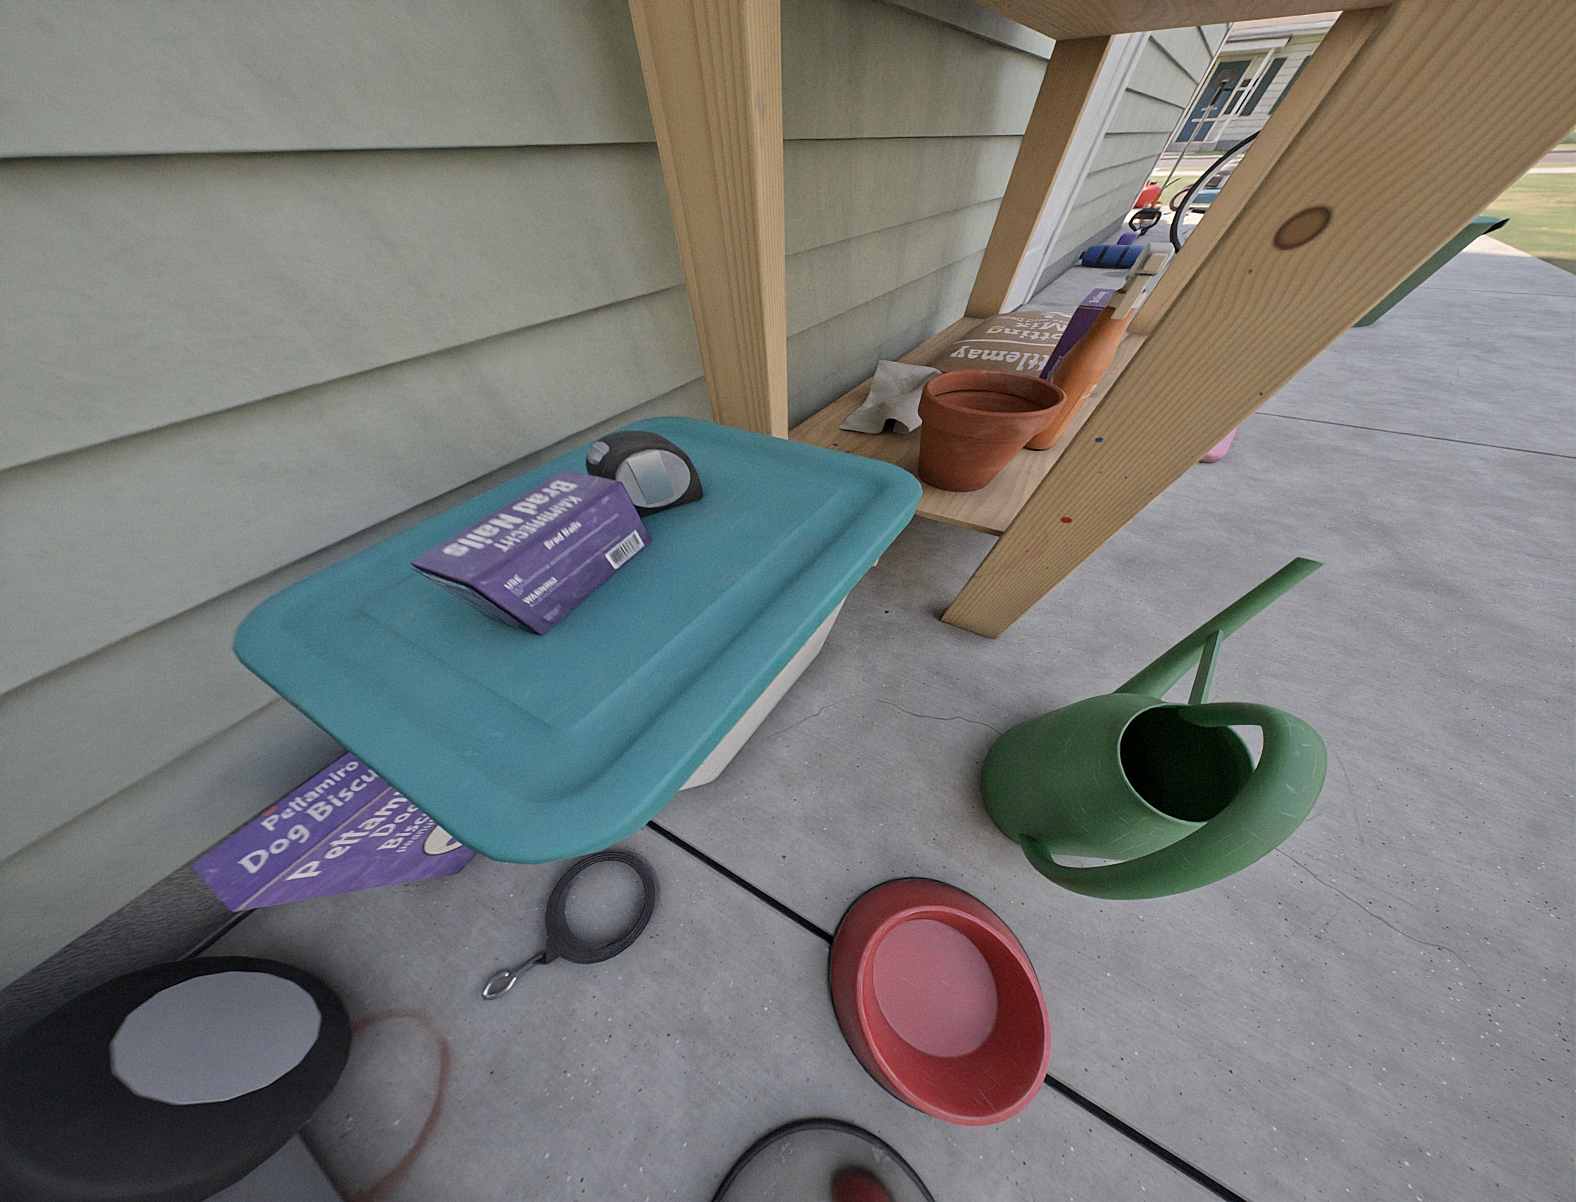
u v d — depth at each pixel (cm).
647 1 24.8
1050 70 73.9
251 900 27.2
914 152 67.5
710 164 30.1
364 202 25.6
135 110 18.6
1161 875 25.1
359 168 24.9
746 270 35.1
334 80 22.2
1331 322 23.0
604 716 20.3
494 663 22.3
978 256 116.0
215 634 30.5
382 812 32.3
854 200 61.2
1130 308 45.0
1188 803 38.6
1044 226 152.9
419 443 34.0
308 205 24.0
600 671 21.8
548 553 21.3
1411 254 20.1
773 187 31.0
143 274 21.1
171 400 23.3
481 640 23.4
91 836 30.9
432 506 37.8
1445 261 139.5
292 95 21.5
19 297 19.0
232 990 32.7
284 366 26.0
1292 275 22.3
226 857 28.6
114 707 28.2
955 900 39.0
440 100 25.4
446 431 35.1
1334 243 20.8
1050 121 78.4
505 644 23.2
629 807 16.9
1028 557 46.8
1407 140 17.9
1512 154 17.2
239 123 20.7
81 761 28.1
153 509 25.2
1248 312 24.1
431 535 29.5
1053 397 46.6
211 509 27.0
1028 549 45.9
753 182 29.8
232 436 26.3
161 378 22.8
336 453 30.4
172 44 18.6
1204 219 79.6
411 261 28.3
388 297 28.2
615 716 20.3
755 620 23.8
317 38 21.3
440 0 23.8
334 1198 29.3
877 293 80.0
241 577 29.4
